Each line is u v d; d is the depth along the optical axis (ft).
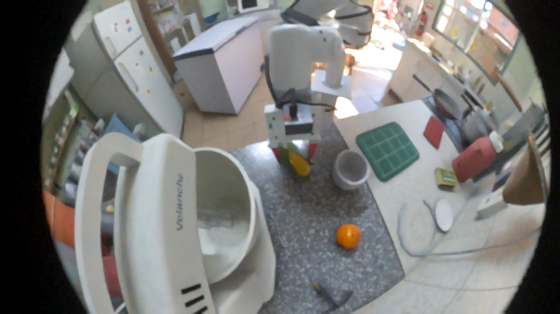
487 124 1.176
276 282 0.905
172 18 7.920
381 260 0.968
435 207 1.135
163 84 3.758
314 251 1.043
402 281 0.821
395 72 5.238
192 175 0.512
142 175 0.300
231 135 5.065
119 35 1.146
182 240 0.334
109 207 0.948
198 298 0.269
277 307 0.818
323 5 0.774
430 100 2.173
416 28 3.855
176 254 0.283
